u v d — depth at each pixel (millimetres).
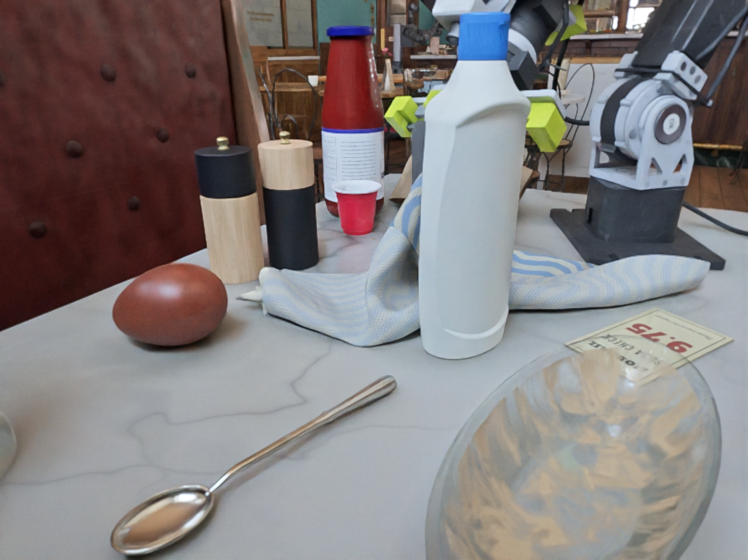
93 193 790
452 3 390
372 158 624
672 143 507
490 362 354
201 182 447
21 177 697
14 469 266
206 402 316
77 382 337
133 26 795
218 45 944
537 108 388
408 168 722
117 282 855
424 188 319
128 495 250
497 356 361
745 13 475
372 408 310
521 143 327
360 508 242
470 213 316
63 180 747
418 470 263
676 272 434
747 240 577
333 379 337
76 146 750
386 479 258
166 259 933
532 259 497
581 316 415
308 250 505
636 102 491
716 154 4525
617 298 419
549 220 652
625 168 574
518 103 303
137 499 248
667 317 408
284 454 275
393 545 223
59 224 754
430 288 337
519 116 313
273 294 403
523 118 320
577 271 477
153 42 829
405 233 402
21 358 364
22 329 402
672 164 516
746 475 259
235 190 446
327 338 386
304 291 428
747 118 4358
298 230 491
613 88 527
